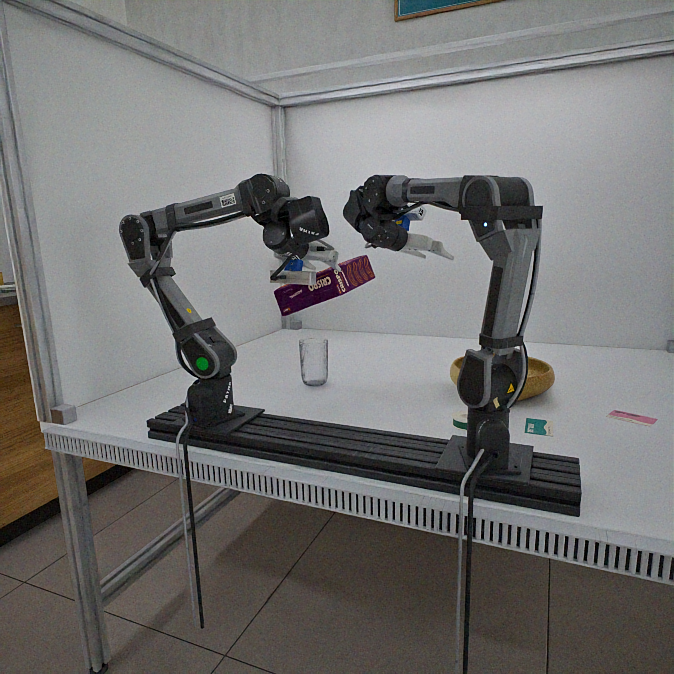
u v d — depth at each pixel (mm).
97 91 1259
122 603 1577
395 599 1561
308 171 2019
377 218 963
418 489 822
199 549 1833
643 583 1602
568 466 801
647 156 1561
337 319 2104
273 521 1995
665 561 657
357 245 2001
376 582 1637
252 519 2013
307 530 1929
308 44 2475
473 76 1673
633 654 1342
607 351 1655
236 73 2657
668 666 1304
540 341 1799
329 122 1943
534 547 724
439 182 805
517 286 727
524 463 801
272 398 1285
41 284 1112
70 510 1210
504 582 1622
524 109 1668
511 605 1524
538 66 1593
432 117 1788
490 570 1679
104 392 1336
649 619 1458
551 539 711
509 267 713
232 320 1843
